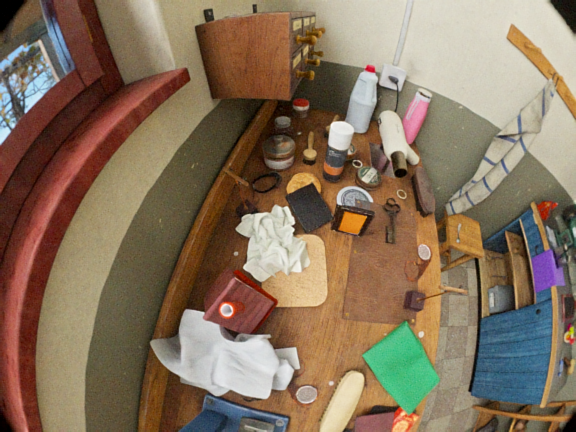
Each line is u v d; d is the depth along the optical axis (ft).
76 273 0.450
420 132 2.170
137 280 0.827
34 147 0.319
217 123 1.318
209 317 0.785
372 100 1.719
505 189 2.161
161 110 0.753
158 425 0.692
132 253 0.783
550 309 0.969
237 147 1.621
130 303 0.769
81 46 0.287
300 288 1.263
